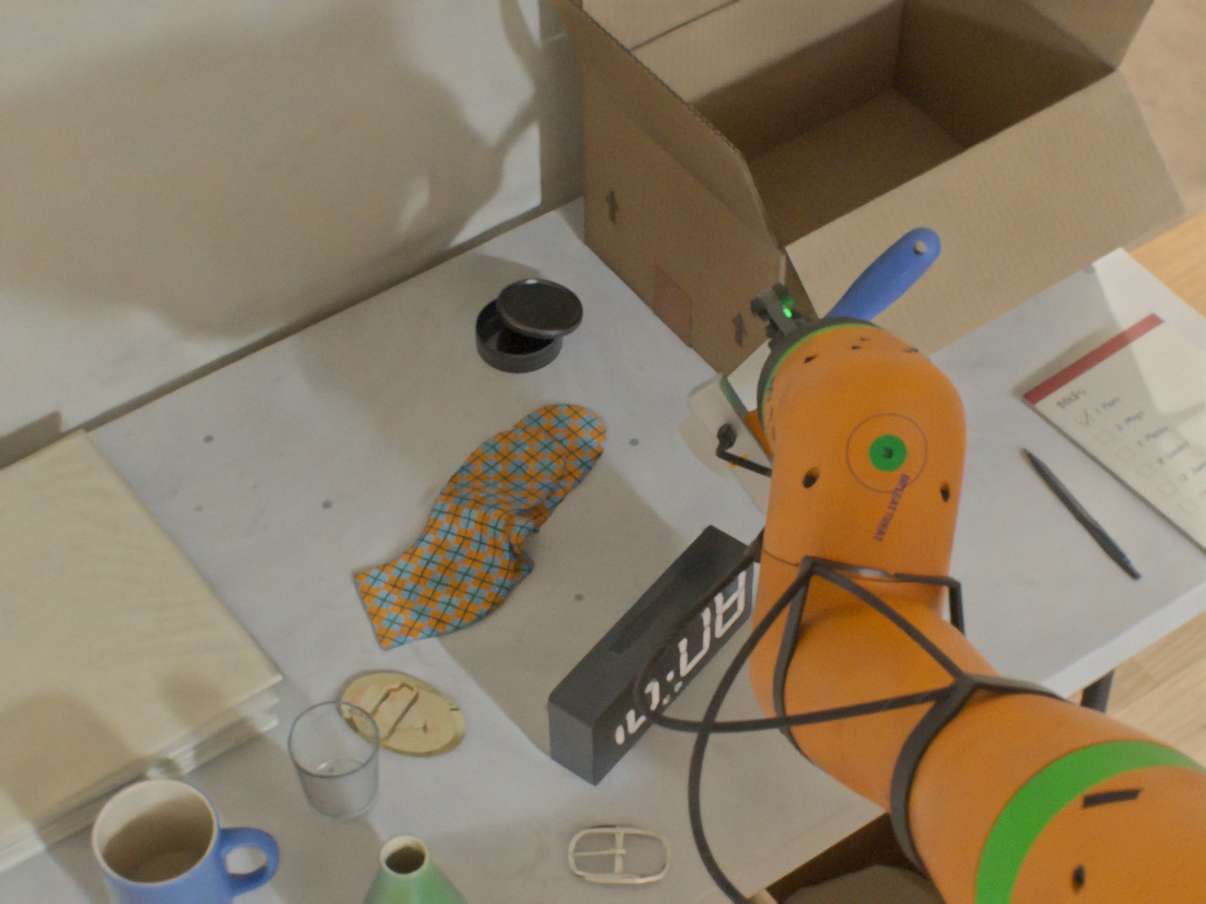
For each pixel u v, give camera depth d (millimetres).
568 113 1956
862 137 2047
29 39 1576
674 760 1641
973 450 1823
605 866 1587
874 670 1177
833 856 2349
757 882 1610
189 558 1758
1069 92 1882
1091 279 1941
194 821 1550
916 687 1143
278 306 1902
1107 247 1800
